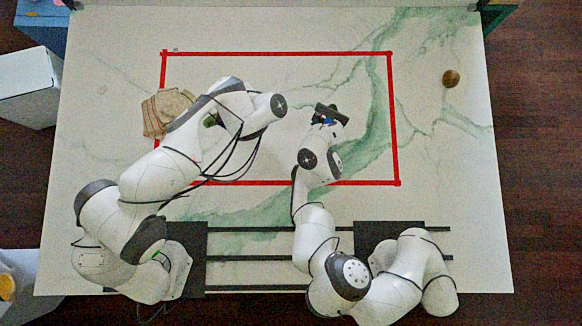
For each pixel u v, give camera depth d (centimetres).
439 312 91.9
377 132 142.5
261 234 134.2
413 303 84.6
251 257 130.6
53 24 183.5
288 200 136.8
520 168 222.2
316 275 82.0
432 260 92.6
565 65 236.0
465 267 132.6
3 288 148.3
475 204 137.2
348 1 149.5
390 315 79.5
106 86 145.1
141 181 66.0
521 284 208.8
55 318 202.7
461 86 146.7
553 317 205.5
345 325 203.3
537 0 245.2
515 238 213.9
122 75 146.1
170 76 146.3
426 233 96.2
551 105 230.5
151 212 70.0
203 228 131.8
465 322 204.4
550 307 206.5
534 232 214.7
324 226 86.9
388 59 148.7
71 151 139.7
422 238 94.5
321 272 80.0
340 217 135.7
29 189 216.7
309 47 149.4
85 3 151.1
